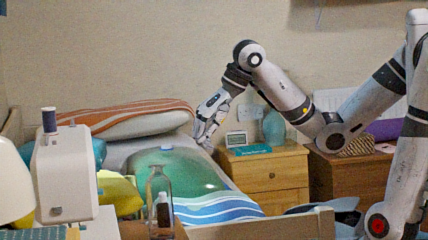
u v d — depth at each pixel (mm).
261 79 1784
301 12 4042
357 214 2994
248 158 3735
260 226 2044
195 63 3980
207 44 3976
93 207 1411
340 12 4081
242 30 3999
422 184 1443
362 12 4103
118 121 3368
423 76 1404
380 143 3930
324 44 4091
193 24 3947
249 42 1760
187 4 3926
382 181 3689
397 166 1457
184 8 3927
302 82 4101
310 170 3990
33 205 712
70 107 3896
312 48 4083
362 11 4103
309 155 3983
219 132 4058
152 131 3427
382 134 3916
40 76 3846
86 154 1409
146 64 3934
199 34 3961
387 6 4124
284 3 4018
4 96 3715
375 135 3910
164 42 3934
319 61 4100
